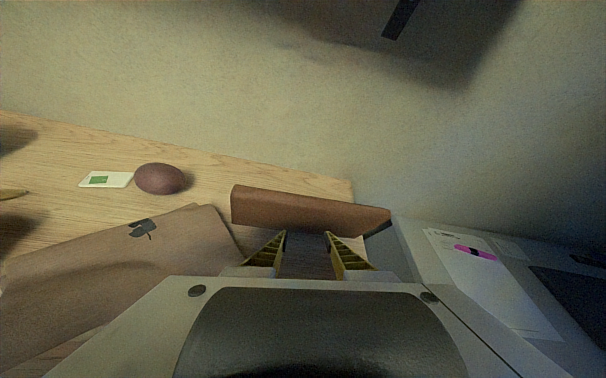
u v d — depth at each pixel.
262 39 0.227
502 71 0.239
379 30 0.213
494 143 0.333
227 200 0.294
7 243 0.183
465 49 0.222
